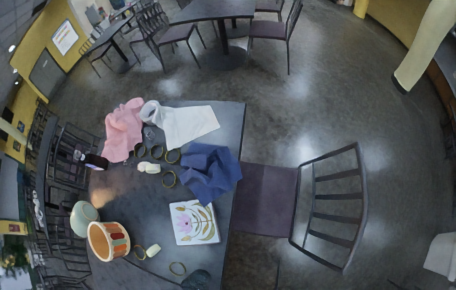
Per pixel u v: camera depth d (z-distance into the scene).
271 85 1.538
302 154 1.235
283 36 1.197
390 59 1.702
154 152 0.554
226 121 0.575
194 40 2.034
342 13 2.425
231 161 0.507
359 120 1.298
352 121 1.302
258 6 1.544
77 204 0.361
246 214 0.693
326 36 1.894
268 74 1.603
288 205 0.689
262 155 1.266
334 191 1.084
